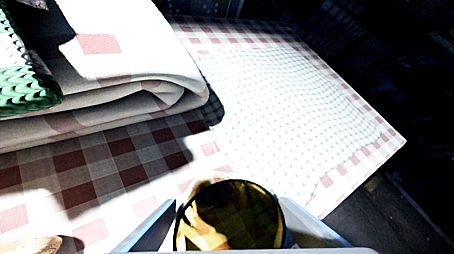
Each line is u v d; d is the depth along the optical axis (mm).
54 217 115
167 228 83
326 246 52
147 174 147
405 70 1950
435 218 1172
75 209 121
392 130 315
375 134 289
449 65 1801
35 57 69
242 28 336
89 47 86
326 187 200
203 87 148
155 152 159
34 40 80
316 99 288
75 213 120
